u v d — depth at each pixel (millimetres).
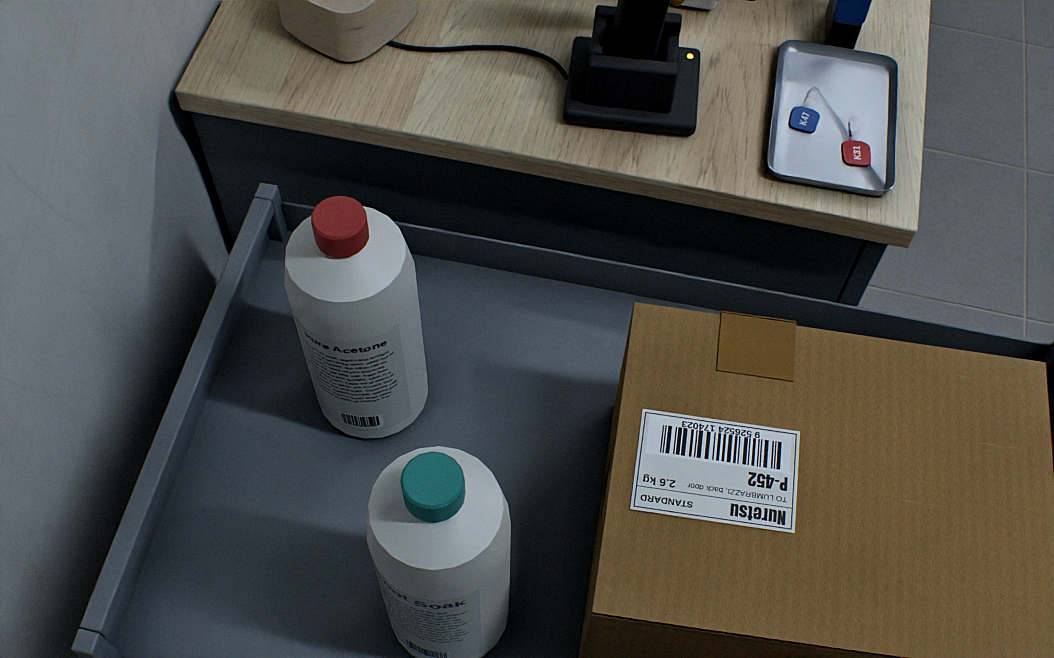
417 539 633
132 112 901
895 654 663
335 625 818
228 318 886
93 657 750
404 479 618
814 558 693
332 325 743
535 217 999
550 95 942
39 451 866
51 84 773
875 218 886
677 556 692
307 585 833
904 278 1944
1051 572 691
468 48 963
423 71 953
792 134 922
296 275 732
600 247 1015
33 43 739
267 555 844
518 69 956
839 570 689
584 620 789
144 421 1052
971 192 2042
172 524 854
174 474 868
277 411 903
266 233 973
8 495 831
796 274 984
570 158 909
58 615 951
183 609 821
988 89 2171
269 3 991
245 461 881
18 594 874
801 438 734
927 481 720
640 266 931
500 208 999
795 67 959
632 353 762
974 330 908
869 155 910
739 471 720
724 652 700
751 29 986
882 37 986
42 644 931
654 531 700
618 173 905
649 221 968
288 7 937
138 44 884
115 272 932
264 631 815
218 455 883
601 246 1014
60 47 773
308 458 884
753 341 768
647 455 725
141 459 1063
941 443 734
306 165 1008
